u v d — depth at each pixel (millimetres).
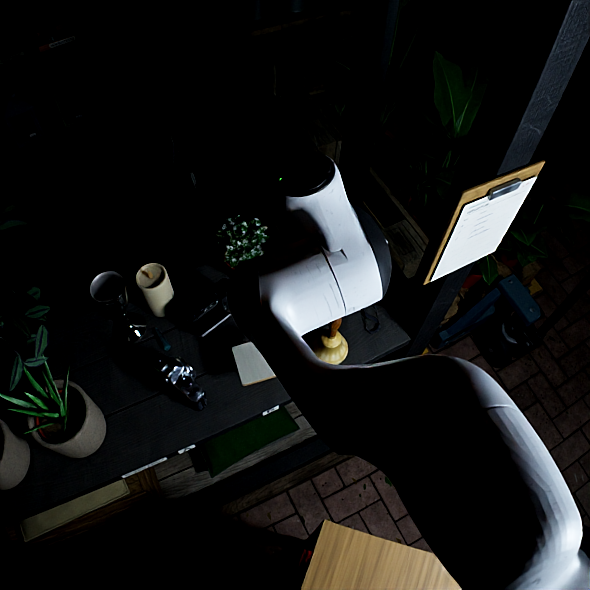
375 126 963
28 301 613
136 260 2335
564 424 1931
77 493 885
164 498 1674
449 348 2119
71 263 2323
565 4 409
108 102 2102
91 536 1599
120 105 2123
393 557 892
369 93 877
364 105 898
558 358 2094
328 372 395
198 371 1025
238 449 1663
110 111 2167
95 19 1792
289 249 516
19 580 1336
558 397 1996
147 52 2261
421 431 316
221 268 1158
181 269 1953
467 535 265
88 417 856
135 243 2387
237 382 1015
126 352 1044
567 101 2870
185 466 1748
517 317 1838
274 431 1703
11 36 1761
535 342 1797
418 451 315
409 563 885
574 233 1752
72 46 1702
